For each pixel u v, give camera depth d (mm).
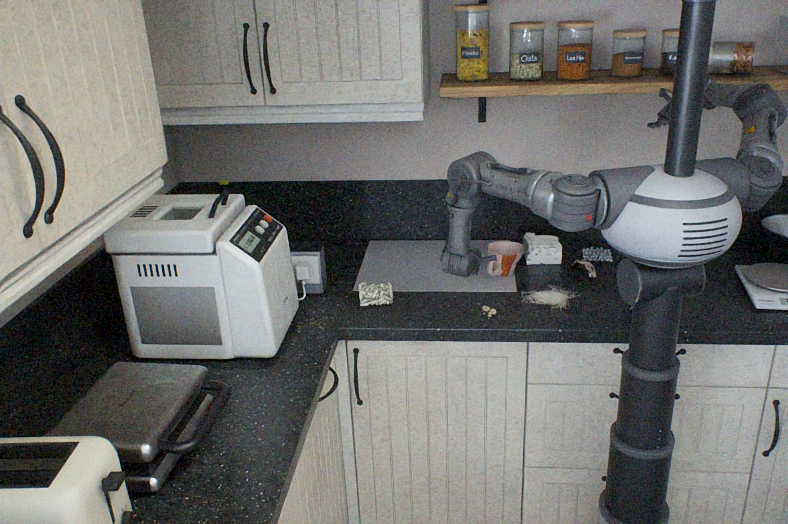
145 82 1294
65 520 1016
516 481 2002
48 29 997
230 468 1346
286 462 1356
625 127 2179
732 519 1987
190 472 1340
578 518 2034
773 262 2096
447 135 2238
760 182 1347
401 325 1832
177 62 1847
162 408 1333
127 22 1226
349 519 2112
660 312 1396
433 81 2176
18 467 1073
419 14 1748
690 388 1835
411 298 1971
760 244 2221
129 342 1805
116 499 1134
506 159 2251
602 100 2153
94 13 1118
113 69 1181
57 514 1013
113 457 1131
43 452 1126
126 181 1223
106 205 1192
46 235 992
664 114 1867
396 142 2261
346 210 2351
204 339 1671
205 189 2366
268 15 1780
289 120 1906
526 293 1972
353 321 1862
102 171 1143
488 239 2345
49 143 945
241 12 1783
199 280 1610
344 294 2011
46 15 992
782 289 1858
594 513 2023
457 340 1817
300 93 1850
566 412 1897
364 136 2263
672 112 1262
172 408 1337
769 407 1836
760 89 1512
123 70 1212
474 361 1860
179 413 1344
